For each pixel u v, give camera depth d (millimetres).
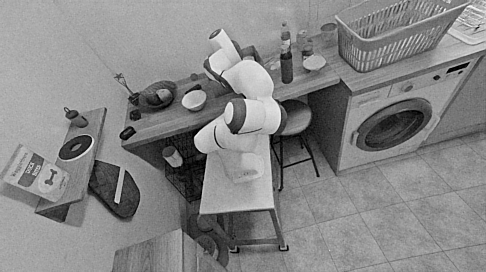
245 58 1492
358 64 1388
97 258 1023
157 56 1558
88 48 1431
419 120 1623
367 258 1608
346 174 1973
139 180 1493
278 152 2241
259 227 1855
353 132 1608
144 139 1401
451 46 1319
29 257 786
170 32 1470
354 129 1604
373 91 1372
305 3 1515
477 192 1733
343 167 1956
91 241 1015
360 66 1313
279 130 793
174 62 1607
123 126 1506
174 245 1049
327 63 1461
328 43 1577
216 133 954
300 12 1546
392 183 1862
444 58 1279
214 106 1448
